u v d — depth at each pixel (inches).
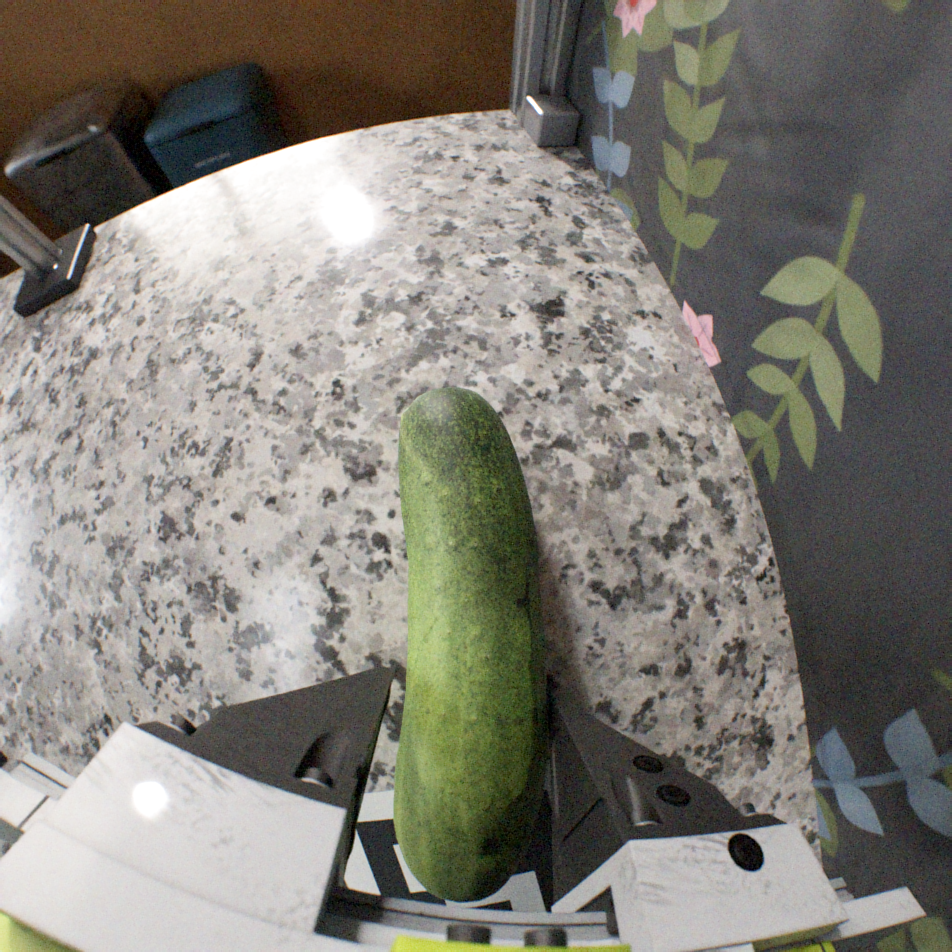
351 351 6.89
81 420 6.56
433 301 7.17
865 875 3.64
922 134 2.05
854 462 4.12
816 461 4.83
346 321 7.06
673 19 3.98
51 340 7.14
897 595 3.58
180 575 5.86
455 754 3.80
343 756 2.77
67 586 5.68
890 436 3.48
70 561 5.81
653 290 7.39
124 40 21.53
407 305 7.15
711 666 5.65
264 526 6.12
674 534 6.19
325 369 6.80
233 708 2.79
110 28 20.17
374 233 7.65
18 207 30.16
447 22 29.73
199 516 6.13
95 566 5.81
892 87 2.09
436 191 8.02
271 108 30.86
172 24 22.08
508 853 3.55
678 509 6.29
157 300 7.31
